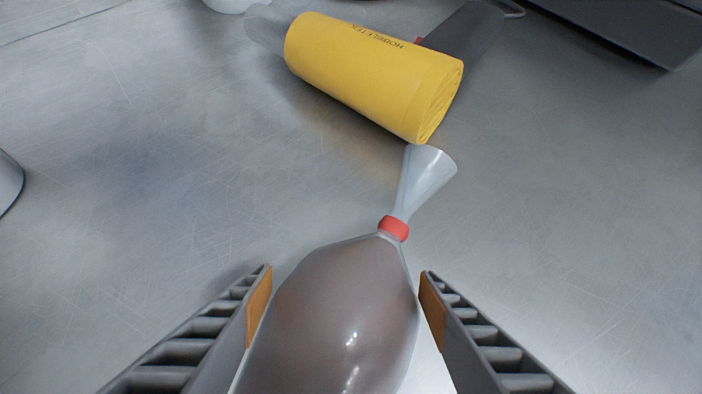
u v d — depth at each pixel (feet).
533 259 0.635
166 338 0.255
